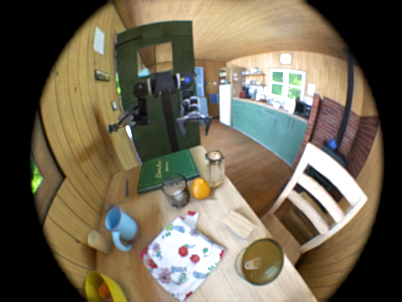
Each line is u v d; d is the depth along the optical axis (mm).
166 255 176
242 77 2305
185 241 213
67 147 106
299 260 392
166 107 562
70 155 123
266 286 98
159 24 336
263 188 1235
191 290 116
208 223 279
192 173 424
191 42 591
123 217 185
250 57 1799
